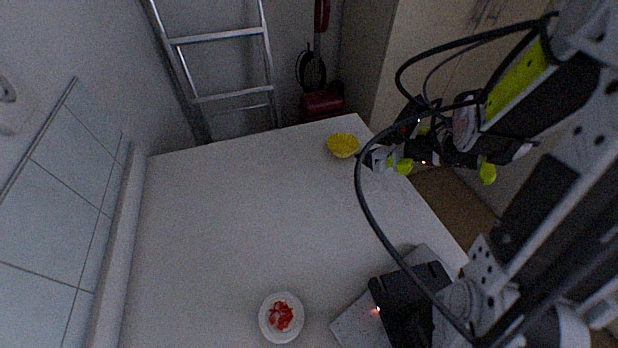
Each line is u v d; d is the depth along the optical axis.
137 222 0.474
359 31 1.055
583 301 0.179
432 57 0.995
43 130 0.329
